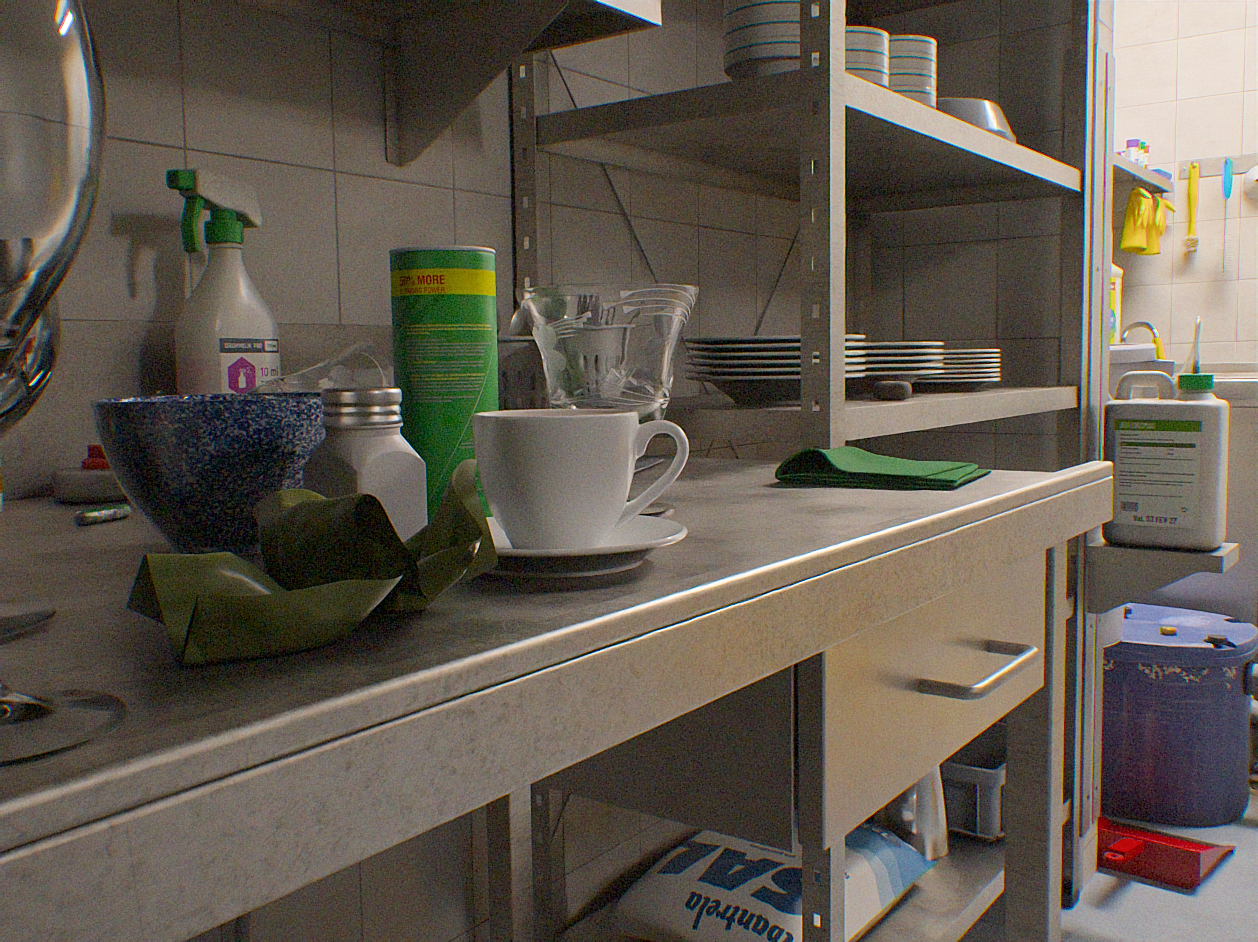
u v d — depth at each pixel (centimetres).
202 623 40.3
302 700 33.7
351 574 45.2
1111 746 246.8
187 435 62.3
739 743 68.8
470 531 48.0
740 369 138.2
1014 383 213.1
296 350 120.2
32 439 98.8
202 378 102.2
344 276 127.7
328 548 44.2
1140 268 361.5
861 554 61.9
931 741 79.0
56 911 27.3
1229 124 344.0
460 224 141.6
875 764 71.7
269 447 63.8
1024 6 206.9
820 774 66.3
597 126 140.2
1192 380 198.5
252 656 42.5
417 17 129.3
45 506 92.5
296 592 41.3
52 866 27.2
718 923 147.5
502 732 39.6
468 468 50.4
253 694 38.7
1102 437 212.9
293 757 32.7
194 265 112.9
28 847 26.8
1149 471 200.2
